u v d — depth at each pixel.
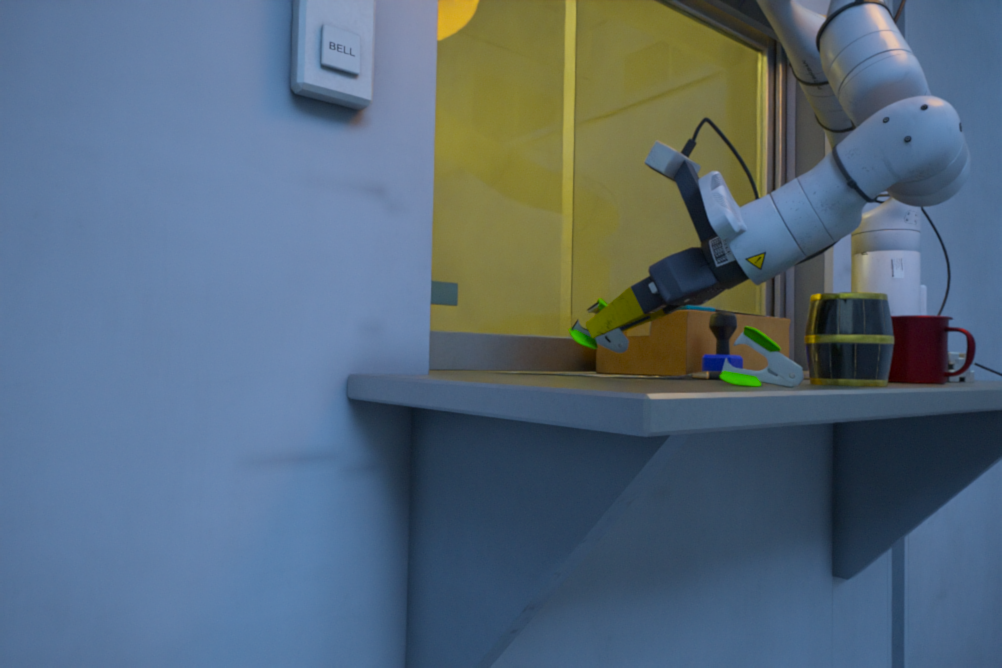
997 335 1.871
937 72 1.653
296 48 0.671
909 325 0.818
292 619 0.680
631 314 0.705
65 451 0.567
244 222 0.657
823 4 1.328
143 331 0.603
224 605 0.641
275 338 0.673
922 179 0.588
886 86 0.620
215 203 0.641
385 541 0.743
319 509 0.698
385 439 0.744
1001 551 1.866
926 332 0.812
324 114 0.708
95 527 0.579
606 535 0.947
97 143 0.584
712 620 1.089
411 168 0.769
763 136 1.417
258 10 0.668
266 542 0.665
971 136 1.778
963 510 1.710
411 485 0.758
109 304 0.587
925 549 1.572
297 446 0.685
